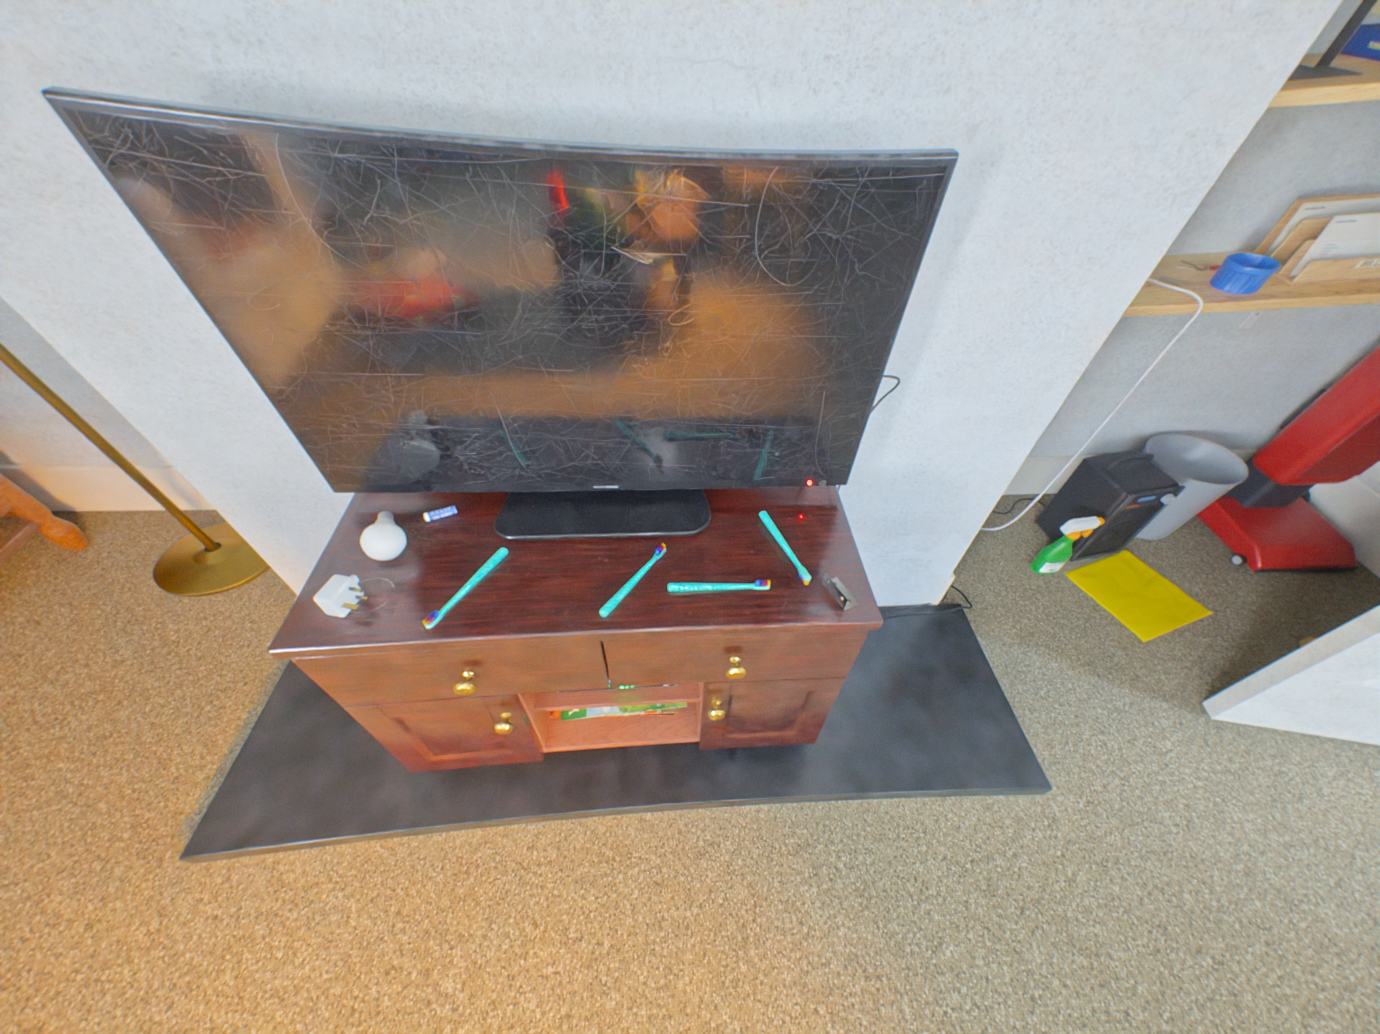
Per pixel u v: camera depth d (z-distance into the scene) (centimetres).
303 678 138.8
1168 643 160.8
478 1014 102.8
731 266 72.0
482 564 92.0
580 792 122.7
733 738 121.2
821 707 111.7
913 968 109.1
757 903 114.1
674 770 126.3
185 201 64.6
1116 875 121.7
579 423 88.6
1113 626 163.7
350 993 104.6
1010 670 152.2
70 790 126.1
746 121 72.2
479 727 107.1
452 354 78.6
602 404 86.1
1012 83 72.2
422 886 114.5
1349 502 186.2
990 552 181.0
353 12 64.0
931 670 146.5
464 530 96.9
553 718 125.8
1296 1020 109.5
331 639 81.9
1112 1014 107.4
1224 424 185.3
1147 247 88.7
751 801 123.7
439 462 92.8
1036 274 89.9
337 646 81.3
